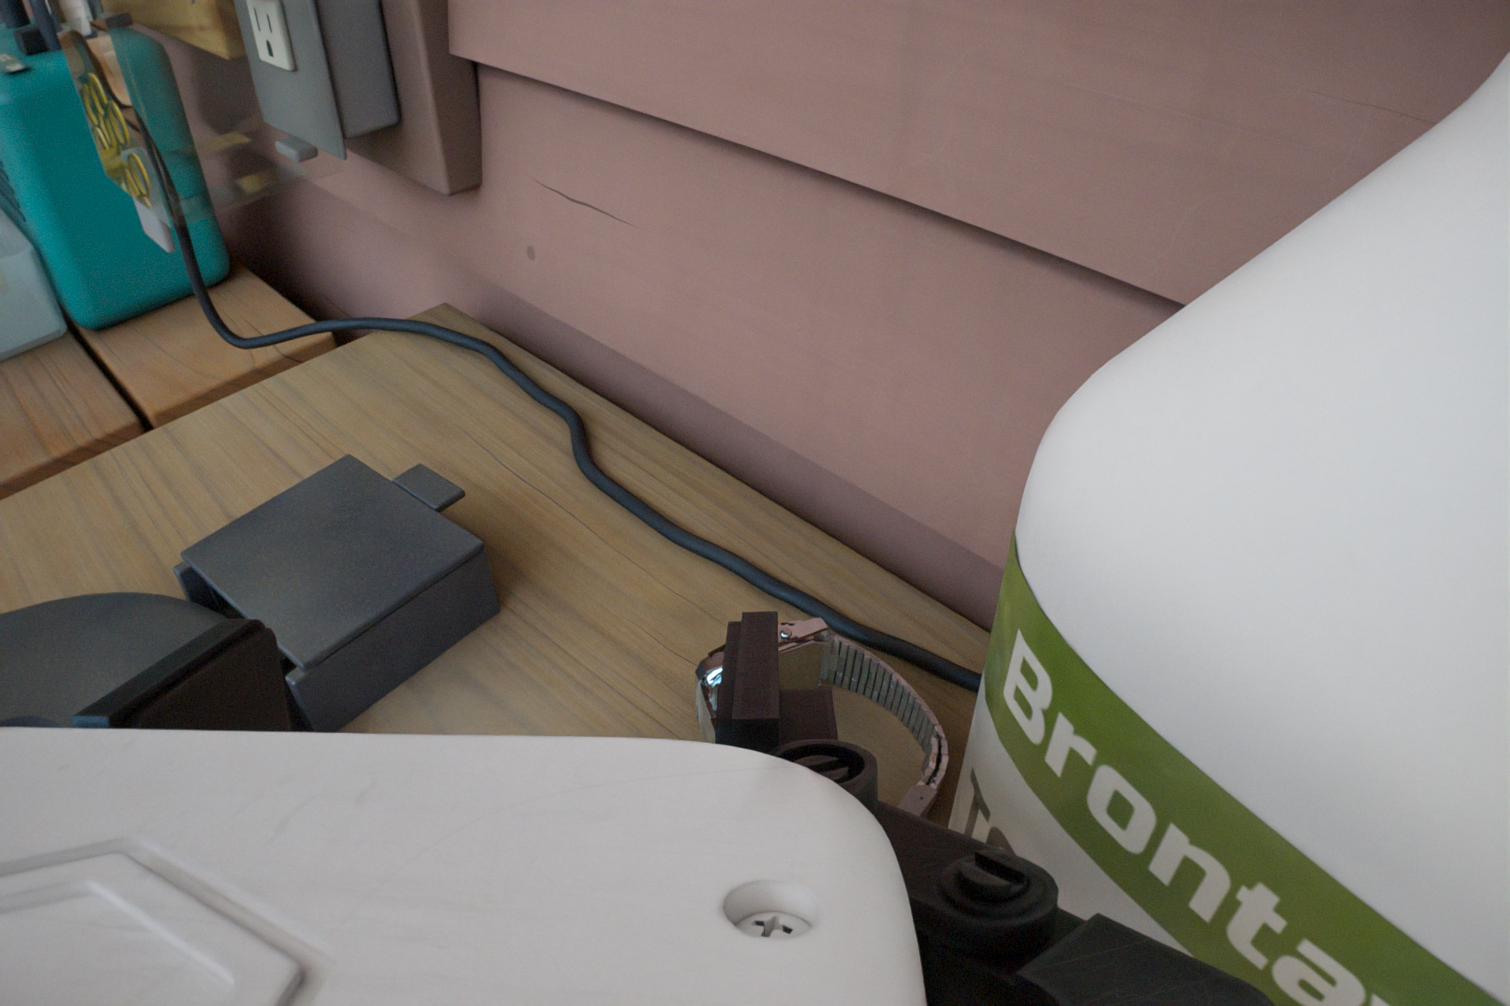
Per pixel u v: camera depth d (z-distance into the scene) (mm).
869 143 266
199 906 53
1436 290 66
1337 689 75
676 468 371
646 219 361
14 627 271
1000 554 301
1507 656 65
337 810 65
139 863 57
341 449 380
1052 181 233
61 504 354
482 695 287
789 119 282
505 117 400
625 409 435
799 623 271
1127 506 91
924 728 264
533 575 326
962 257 275
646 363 390
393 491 313
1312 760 78
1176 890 97
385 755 73
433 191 459
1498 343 62
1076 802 107
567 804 66
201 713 125
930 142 253
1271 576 79
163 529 343
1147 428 90
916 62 247
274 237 656
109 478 366
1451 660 68
